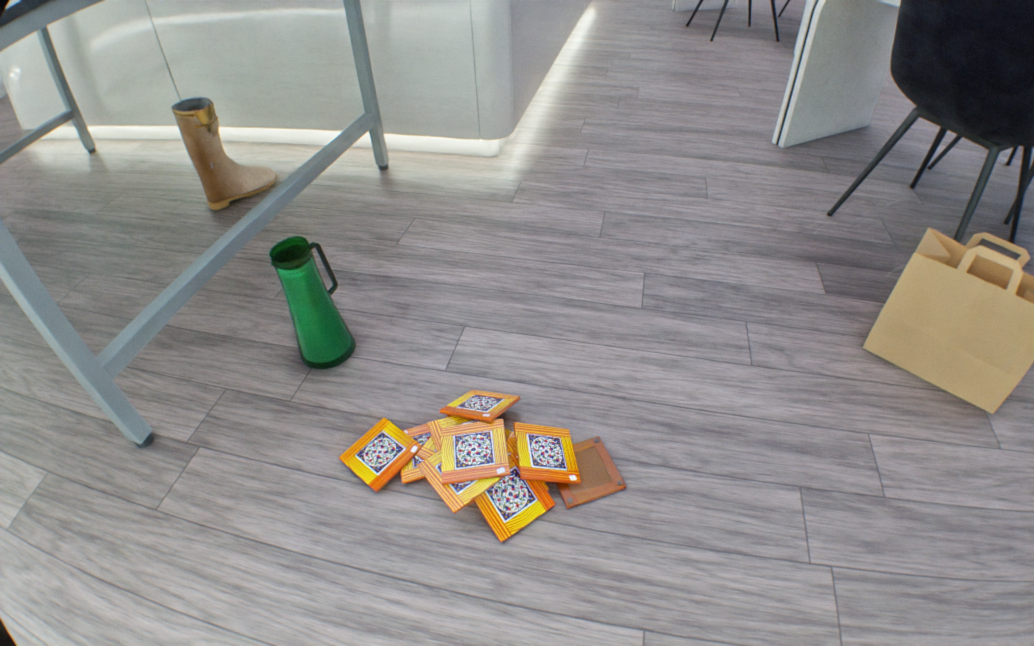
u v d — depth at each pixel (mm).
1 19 569
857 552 854
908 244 1545
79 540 862
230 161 1694
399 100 1833
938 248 1099
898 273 1436
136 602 789
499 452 937
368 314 1323
